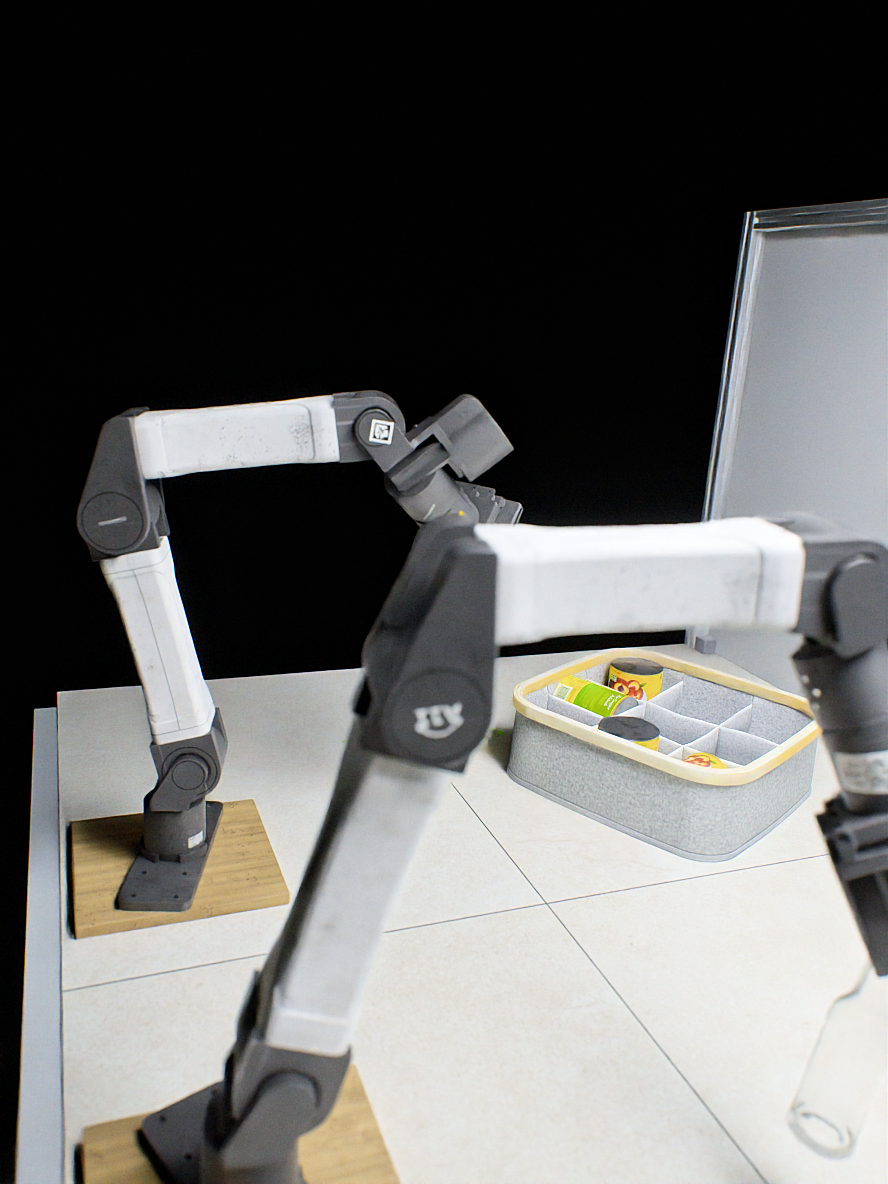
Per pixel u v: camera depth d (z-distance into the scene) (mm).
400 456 914
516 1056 819
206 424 903
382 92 1782
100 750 1301
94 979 878
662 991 909
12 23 1567
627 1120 763
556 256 1982
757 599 564
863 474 1478
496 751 1371
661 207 2030
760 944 987
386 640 577
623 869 1102
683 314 2117
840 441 1518
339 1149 703
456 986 897
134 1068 782
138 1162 684
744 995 911
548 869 1092
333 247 1828
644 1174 717
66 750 1295
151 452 896
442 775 555
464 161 1867
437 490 940
